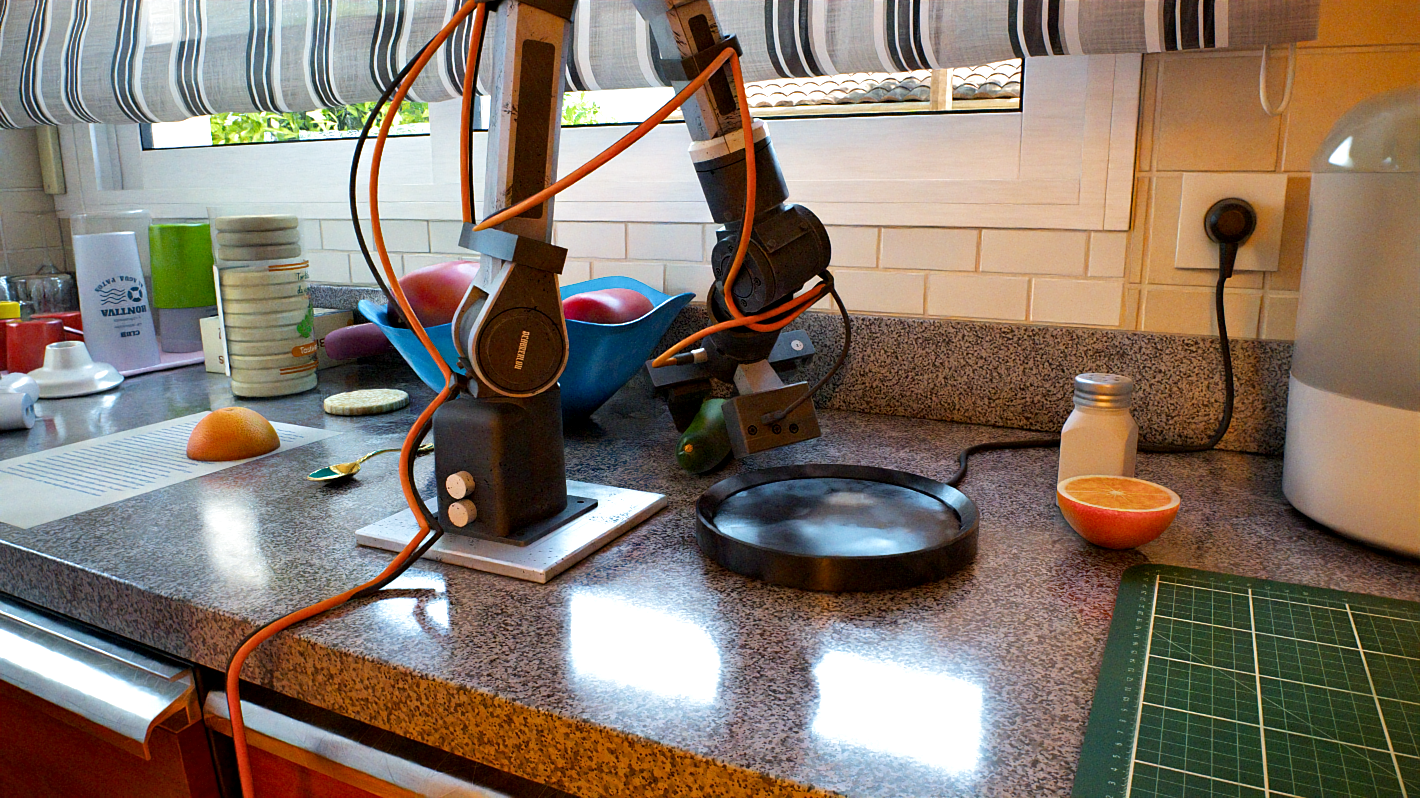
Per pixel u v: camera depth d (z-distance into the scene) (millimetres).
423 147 1256
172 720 573
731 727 422
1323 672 453
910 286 958
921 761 396
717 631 513
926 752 402
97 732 567
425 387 1126
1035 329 892
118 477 786
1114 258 866
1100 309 881
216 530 665
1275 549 614
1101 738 404
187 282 1322
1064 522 669
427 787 491
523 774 452
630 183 1073
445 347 824
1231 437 834
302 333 1080
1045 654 484
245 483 770
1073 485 636
